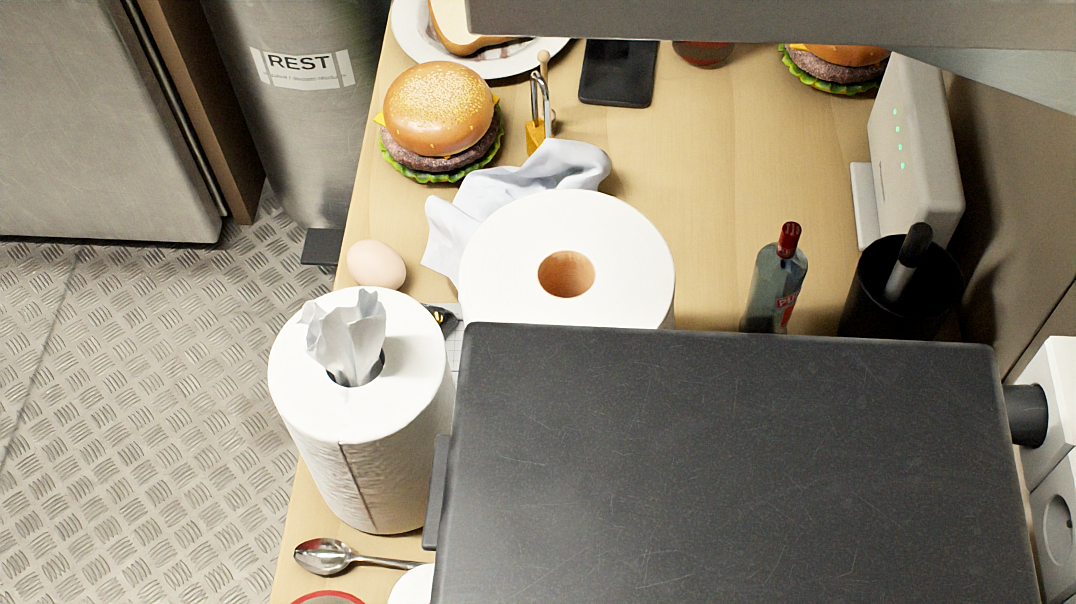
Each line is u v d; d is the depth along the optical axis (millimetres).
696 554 502
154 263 1919
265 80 1588
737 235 993
